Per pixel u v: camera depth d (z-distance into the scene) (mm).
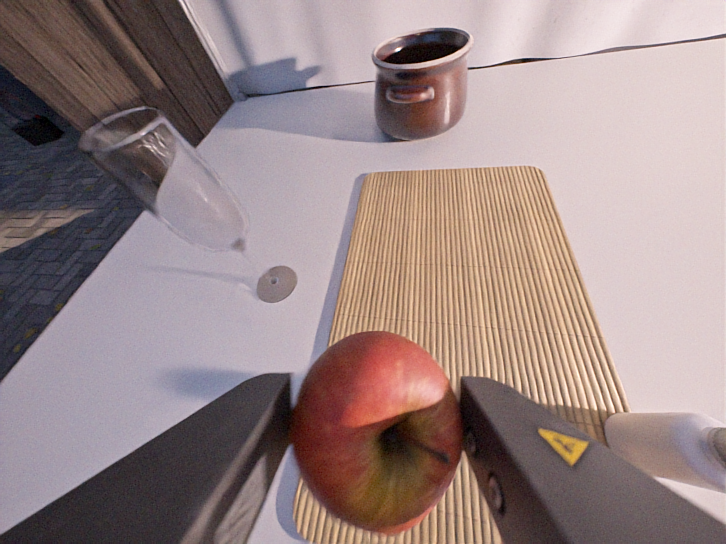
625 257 272
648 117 386
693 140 346
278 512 205
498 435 60
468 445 79
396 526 65
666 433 147
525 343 239
